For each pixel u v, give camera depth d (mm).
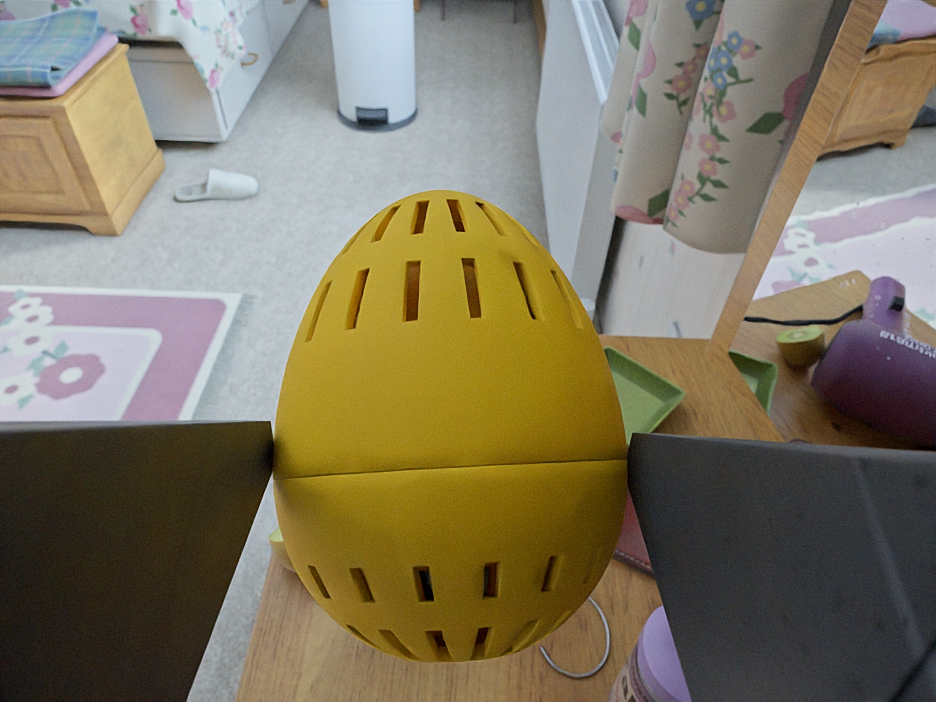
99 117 1864
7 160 1800
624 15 1443
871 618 57
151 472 81
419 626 117
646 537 123
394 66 2389
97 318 1720
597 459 123
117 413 1499
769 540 76
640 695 348
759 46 527
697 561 97
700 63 588
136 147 2078
